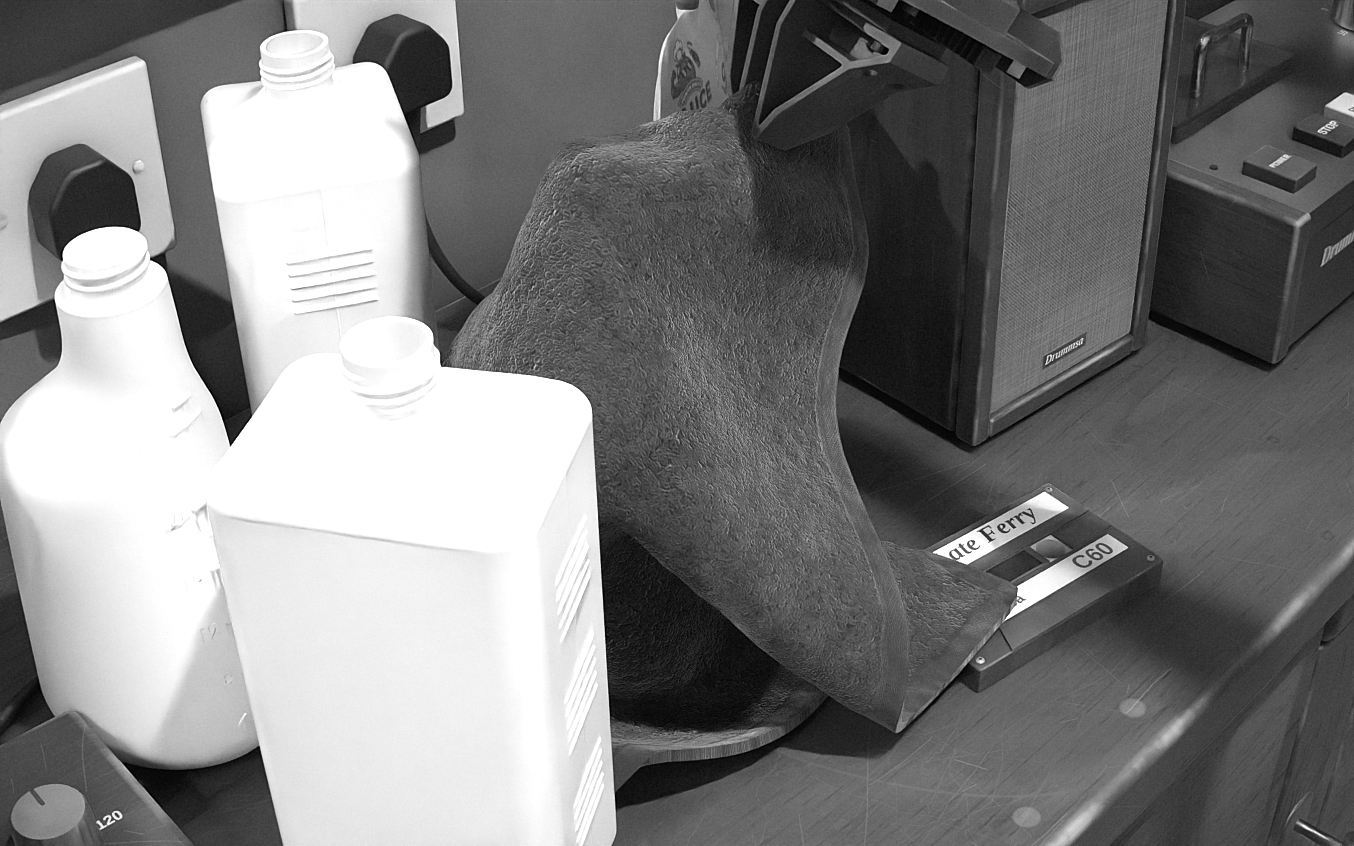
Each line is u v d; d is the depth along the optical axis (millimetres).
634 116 955
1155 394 822
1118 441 793
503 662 489
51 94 691
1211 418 806
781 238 598
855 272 624
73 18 694
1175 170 825
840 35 576
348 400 486
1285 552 729
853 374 829
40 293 725
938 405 791
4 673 688
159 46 729
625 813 627
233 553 489
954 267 749
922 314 775
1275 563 724
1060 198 751
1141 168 783
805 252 606
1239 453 784
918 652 665
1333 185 817
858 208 627
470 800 523
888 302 789
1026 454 787
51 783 591
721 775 641
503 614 479
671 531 581
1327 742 894
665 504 578
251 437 500
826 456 632
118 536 578
